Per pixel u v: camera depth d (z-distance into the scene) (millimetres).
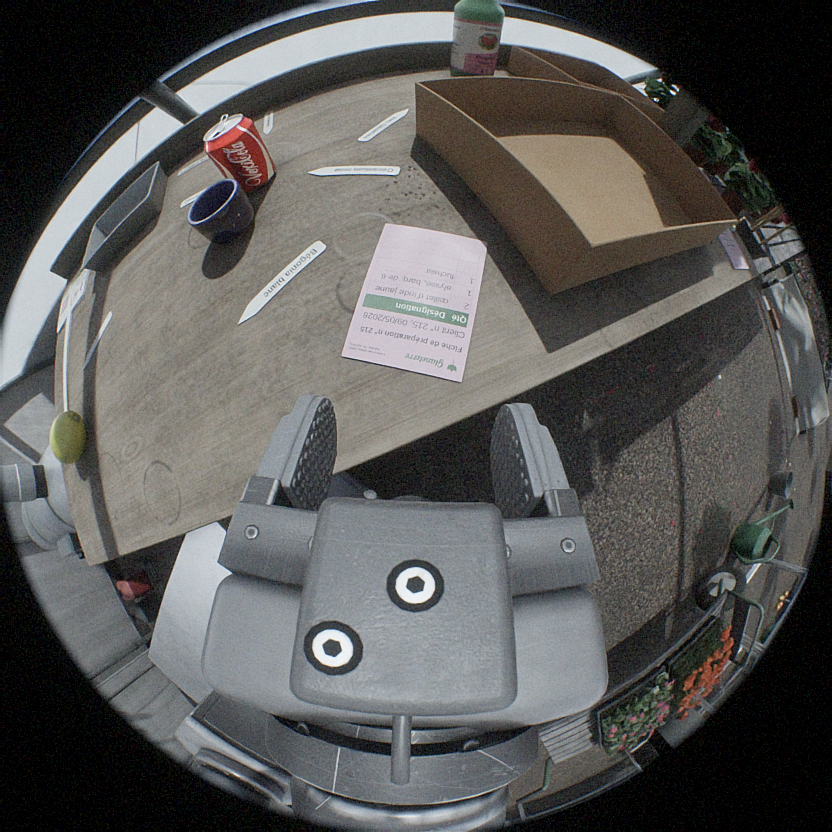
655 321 248
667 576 1015
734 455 1050
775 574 925
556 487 82
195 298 257
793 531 947
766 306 1121
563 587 55
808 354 792
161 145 221
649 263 253
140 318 259
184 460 244
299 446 92
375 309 250
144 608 846
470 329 247
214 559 304
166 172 286
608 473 1068
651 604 1005
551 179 258
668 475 1059
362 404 246
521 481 93
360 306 250
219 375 250
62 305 267
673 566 1019
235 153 191
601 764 830
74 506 242
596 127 270
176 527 239
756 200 217
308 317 252
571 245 180
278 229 261
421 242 254
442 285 250
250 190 257
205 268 260
